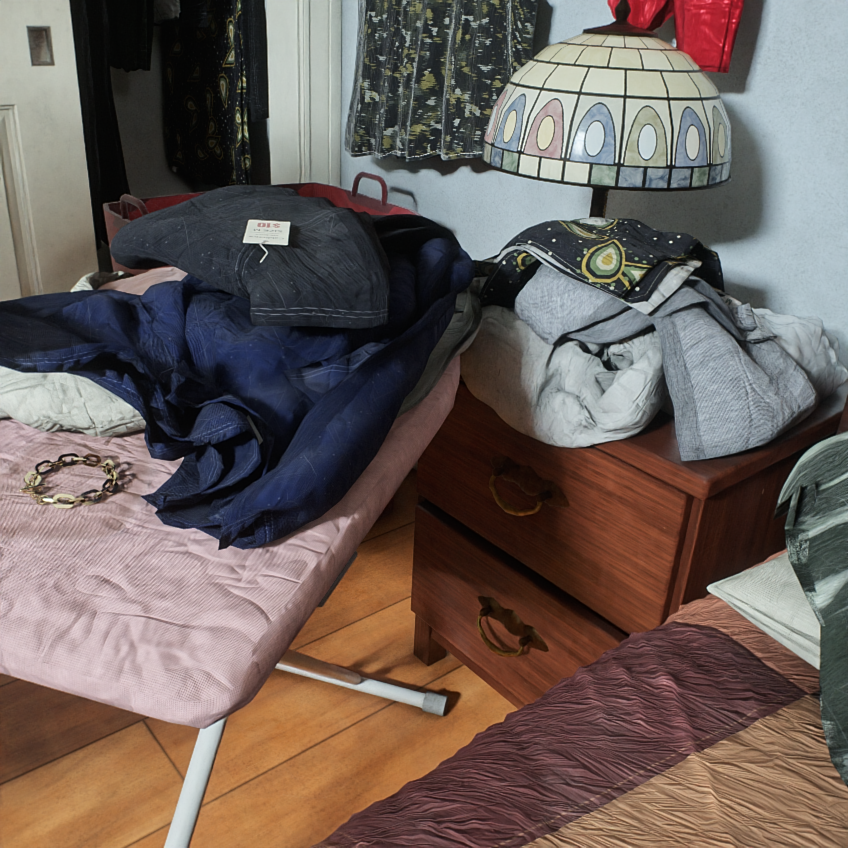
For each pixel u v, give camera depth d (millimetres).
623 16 975
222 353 694
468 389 1114
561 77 933
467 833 434
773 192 1178
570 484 1011
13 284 1628
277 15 1821
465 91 1442
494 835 434
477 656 1247
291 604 549
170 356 694
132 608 530
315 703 1317
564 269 891
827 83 1085
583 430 933
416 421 790
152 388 617
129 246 761
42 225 1621
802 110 1118
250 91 1975
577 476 999
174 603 536
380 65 1573
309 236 753
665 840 435
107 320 694
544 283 919
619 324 878
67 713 1273
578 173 925
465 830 436
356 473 636
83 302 697
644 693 527
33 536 595
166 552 585
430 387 839
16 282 1631
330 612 1517
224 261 711
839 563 490
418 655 1414
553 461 1024
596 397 913
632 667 556
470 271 874
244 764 1204
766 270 1215
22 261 1630
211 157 2220
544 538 1070
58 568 563
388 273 752
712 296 899
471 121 1445
